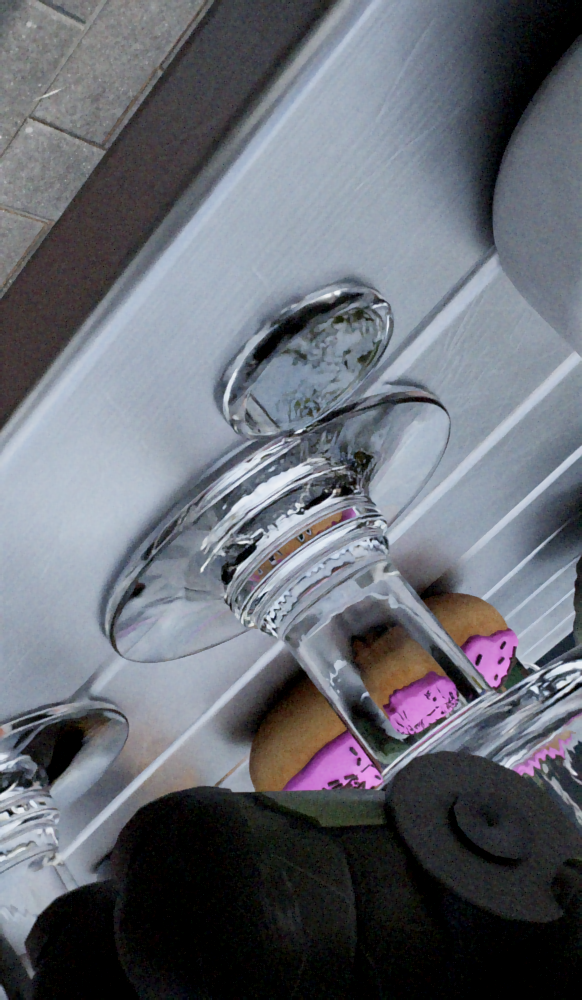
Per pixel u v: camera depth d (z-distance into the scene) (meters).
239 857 0.060
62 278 0.130
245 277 0.137
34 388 0.132
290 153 0.122
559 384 0.254
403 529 0.272
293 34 0.112
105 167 0.126
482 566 0.365
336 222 0.139
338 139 0.125
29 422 0.135
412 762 0.071
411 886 0.063
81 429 0.142
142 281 0.125
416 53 0.121
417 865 0.063
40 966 0.071
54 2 0.934
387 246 0.152
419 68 0.124
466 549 0.330
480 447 0.260
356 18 0.111
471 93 0.134
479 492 0.287
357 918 0.061
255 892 0.059
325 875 0.061
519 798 0.071
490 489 0.291
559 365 0.249
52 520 0.157
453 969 0.064
